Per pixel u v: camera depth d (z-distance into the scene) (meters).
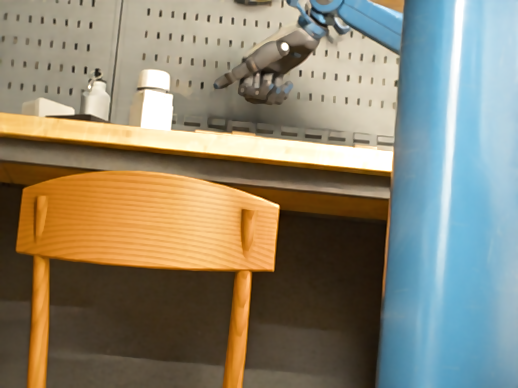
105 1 2.971
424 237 1.634
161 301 2.943
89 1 2.968
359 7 2.641
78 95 2.933
